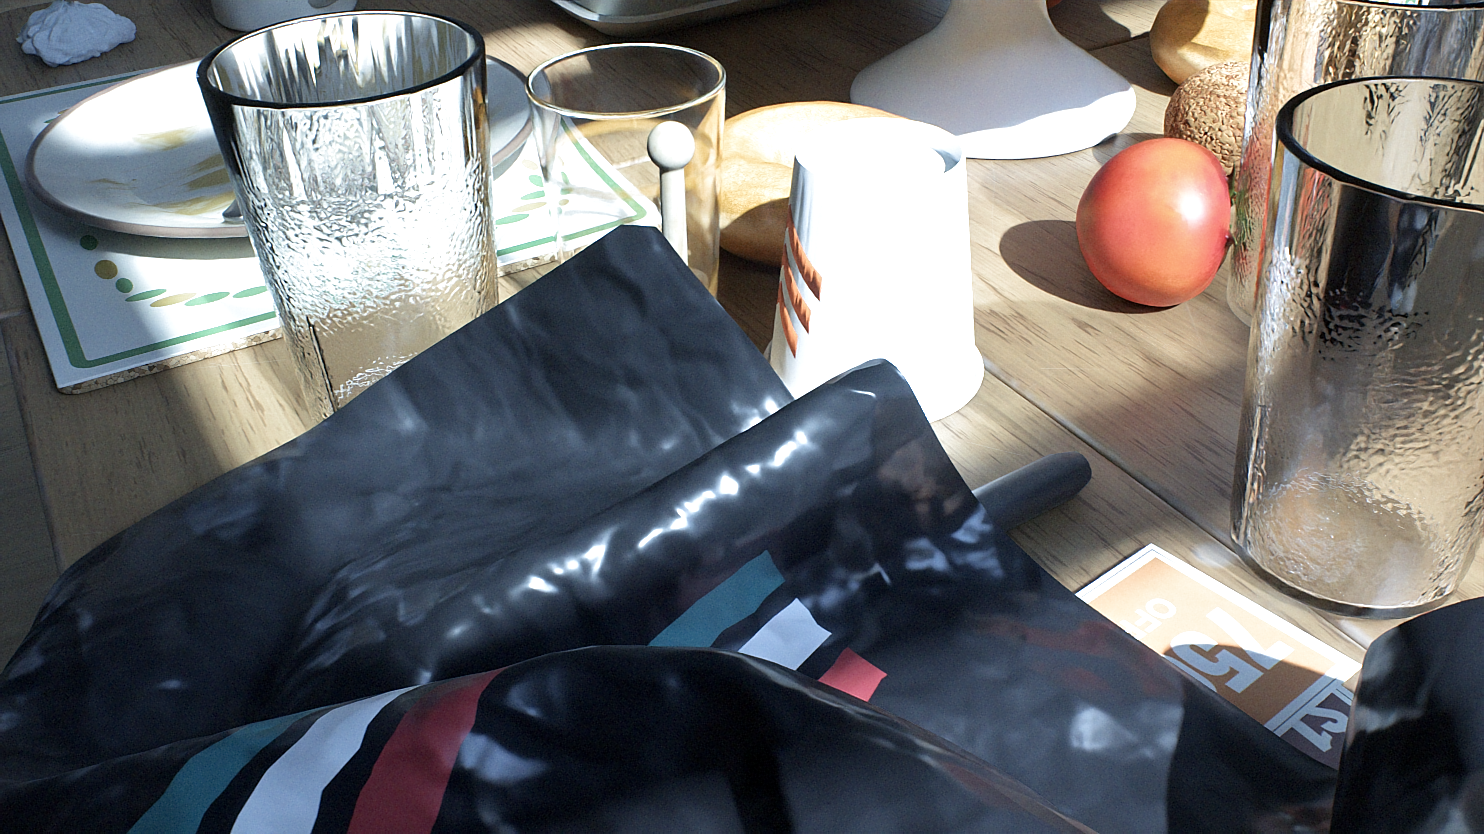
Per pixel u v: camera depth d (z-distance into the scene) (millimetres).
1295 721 323
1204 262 458
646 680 243
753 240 504
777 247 502
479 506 370
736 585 331
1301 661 339
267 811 245
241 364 474
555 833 251
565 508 361
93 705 319
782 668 246
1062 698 321
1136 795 303
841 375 333
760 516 324
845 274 412
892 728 224
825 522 339
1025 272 514
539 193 569
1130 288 472
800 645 338
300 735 255
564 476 386
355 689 304
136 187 569
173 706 323
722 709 239
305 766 249
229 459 428
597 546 311
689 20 741
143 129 615
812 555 340
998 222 548
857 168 425
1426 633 266
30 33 726
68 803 261
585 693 248
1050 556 380
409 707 252
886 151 436
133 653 329
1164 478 408
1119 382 451
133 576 354
